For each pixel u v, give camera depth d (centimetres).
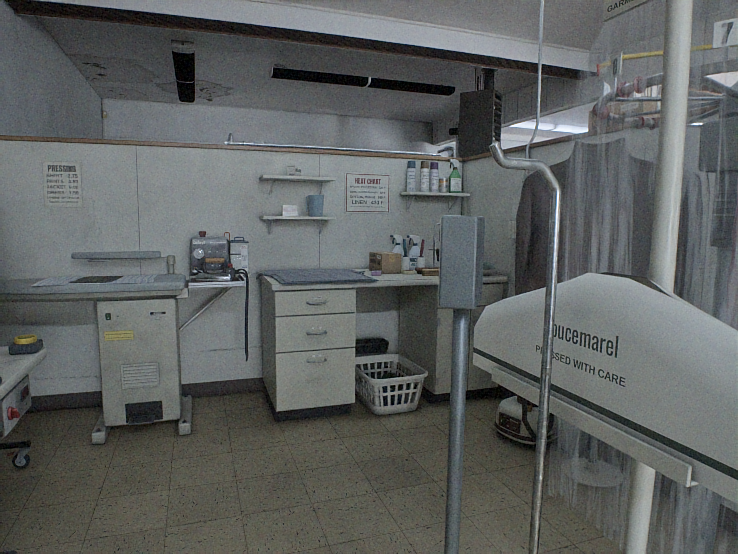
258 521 204.9
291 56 551.9
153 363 281.2
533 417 272.6
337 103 779.9
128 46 516.8
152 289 271.0
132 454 260.8
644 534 75.2
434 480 239.8
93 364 324.1
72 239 311.4
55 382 317.8
